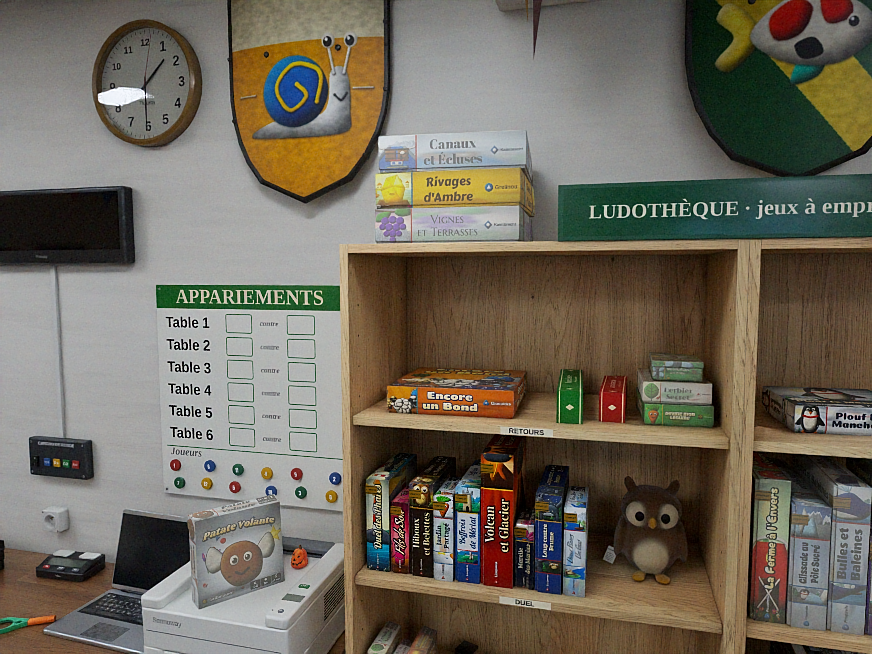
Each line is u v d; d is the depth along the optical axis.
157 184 1.840
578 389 1.252
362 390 1.365
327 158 1.636
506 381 1.384
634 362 1.507
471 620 1.667
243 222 1.777
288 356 1.759
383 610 1.520
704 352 1.459
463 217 1.265
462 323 1.608
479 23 1.564
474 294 1.594
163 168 1.831
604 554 1.441
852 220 1.035
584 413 1.334
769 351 1.428
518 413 1.335
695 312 1.462
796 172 1.356
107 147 1.875
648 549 1.302
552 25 1.519
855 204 1.032
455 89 1.592
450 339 1.620
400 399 1.333
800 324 1.407
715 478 1.270
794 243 1.064
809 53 1.332
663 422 1.223
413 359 1.651
